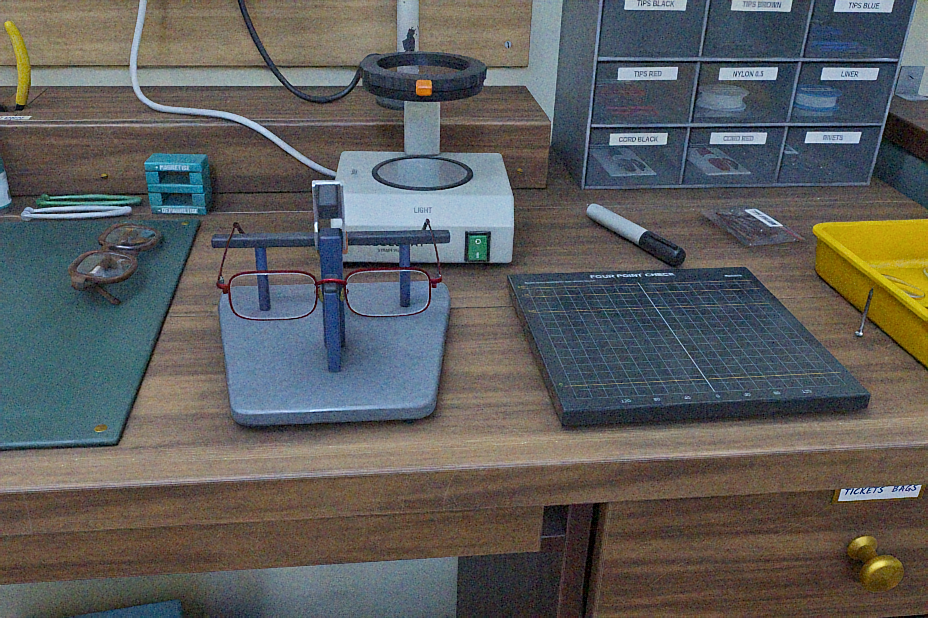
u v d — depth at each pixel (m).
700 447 0.526
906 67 1.050
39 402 0.540
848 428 0.548
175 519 0.498
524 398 0.568
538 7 0.972
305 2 0.928
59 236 0.761
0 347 0.596
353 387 0.543
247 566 0.566
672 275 0.700
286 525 0.554
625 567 0.605
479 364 0.603
